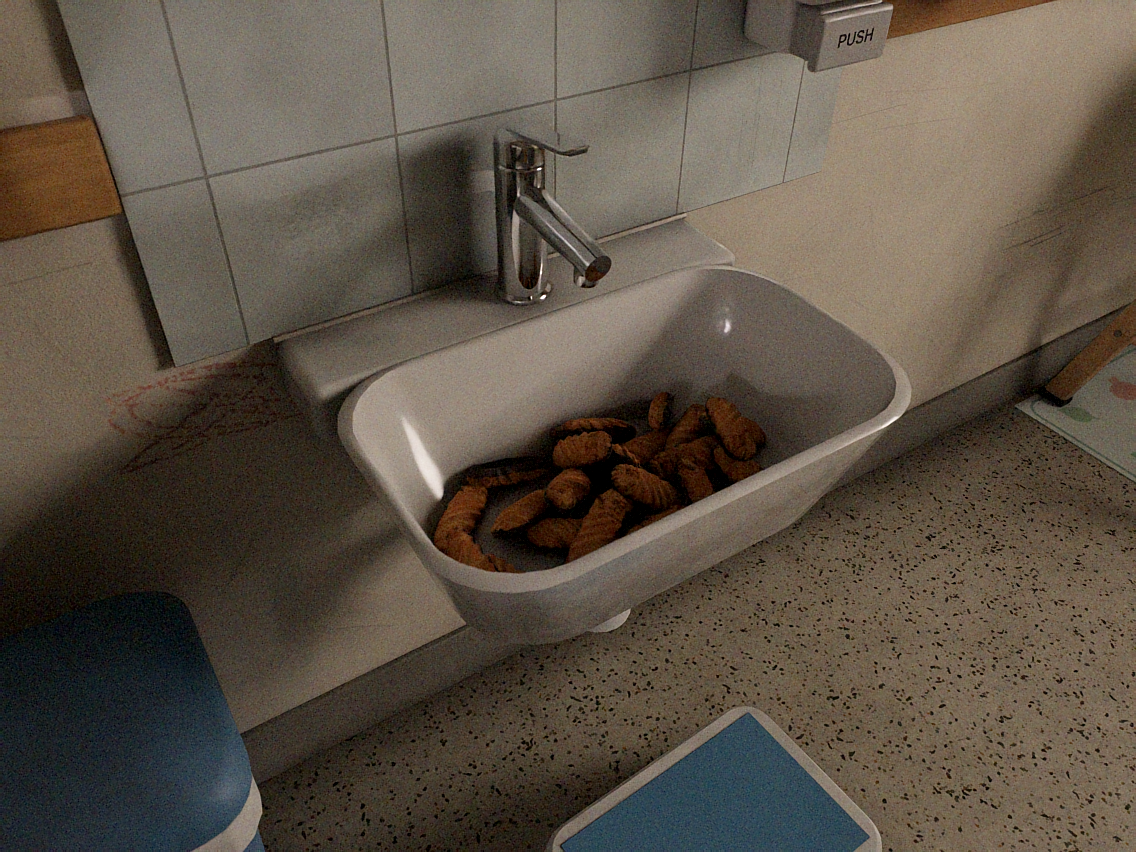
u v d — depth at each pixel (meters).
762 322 0.873
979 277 1.401
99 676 0.700
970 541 1.429
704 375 0.909
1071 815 1.092
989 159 1.235
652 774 0.972
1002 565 1.392
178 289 0.702
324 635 1.030
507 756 1.136
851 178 1.094
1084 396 1.715
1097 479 1.543
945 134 1.148
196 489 0.824
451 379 0.774
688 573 0.737
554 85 0.786
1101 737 1.172
